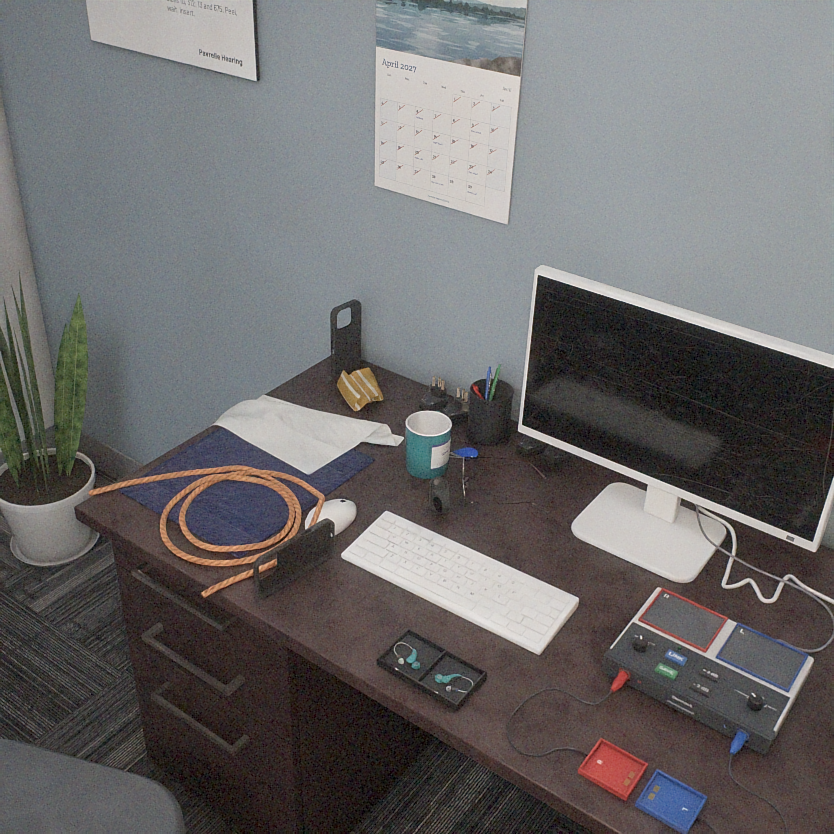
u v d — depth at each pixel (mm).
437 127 1794
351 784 1960
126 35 2161
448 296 1951
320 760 1814
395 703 1383
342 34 1837
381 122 1863
